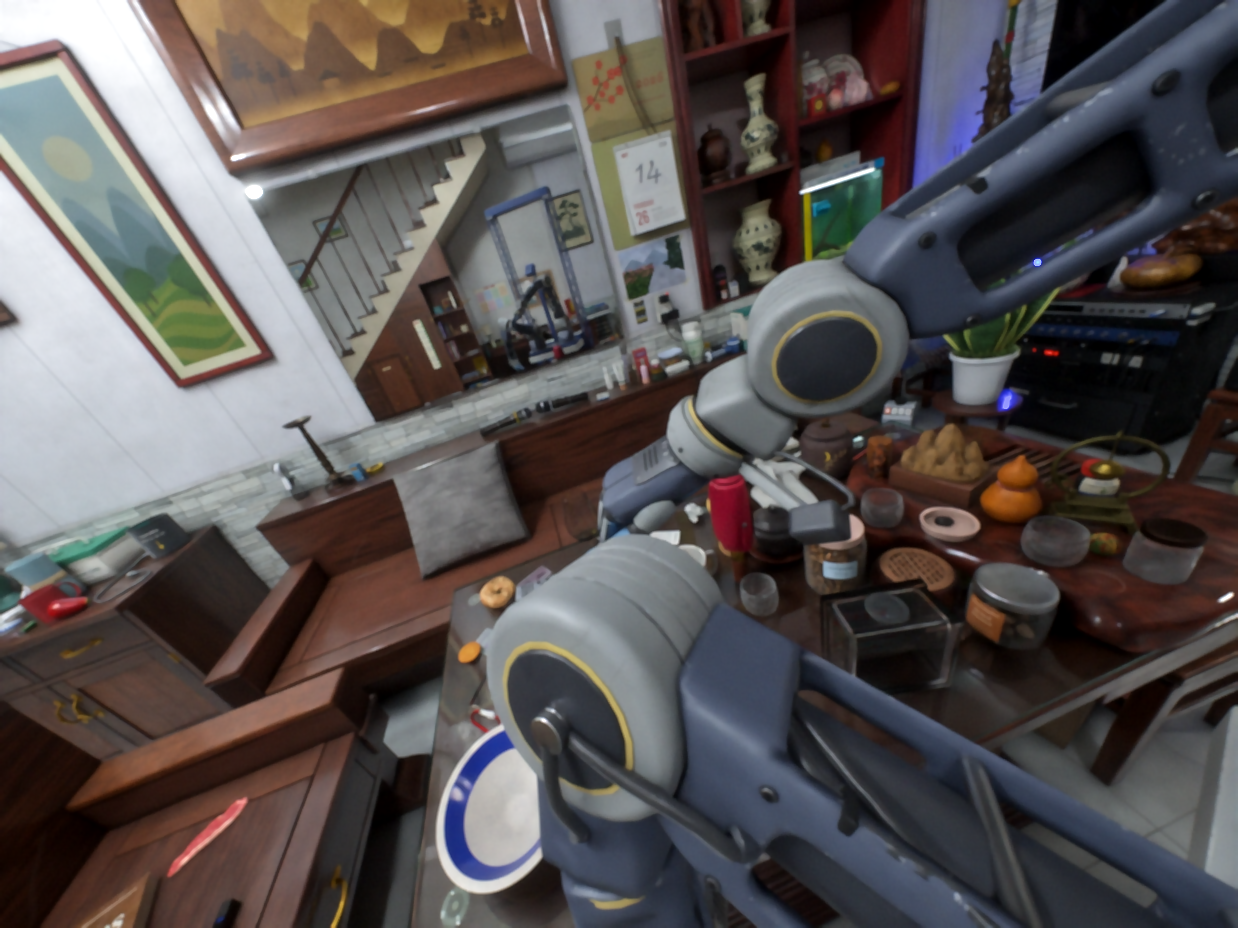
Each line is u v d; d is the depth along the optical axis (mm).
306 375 1532
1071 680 547
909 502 806
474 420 1752
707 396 242
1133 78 125
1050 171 139
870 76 1726
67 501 1513
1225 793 309
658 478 279
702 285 1735
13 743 840
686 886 196
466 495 1422
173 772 911
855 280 181
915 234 161
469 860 506
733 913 759
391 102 1263
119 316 1320
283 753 962
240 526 1698
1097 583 571
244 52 1159
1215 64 118
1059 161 138
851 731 155
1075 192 146
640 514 291
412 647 1247
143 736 1464
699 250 1680
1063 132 135
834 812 118
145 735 1467
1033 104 165
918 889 107
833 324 181
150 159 1206
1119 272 1448
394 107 1264
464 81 1284
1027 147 140
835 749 137
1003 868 118
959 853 123
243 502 1662
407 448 1732
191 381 1437
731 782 132
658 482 279
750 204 1920
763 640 175
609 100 1409
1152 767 818
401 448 1726
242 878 762
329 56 1202
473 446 1590
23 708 1316
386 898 981
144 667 1365
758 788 127
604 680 144
